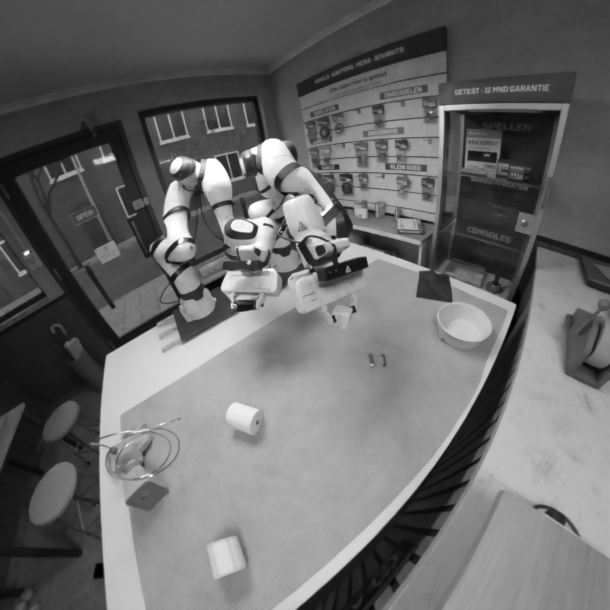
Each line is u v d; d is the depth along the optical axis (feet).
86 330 5.075
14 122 2.276
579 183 2.139
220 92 5.128
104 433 1.716
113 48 2.282
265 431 1.760
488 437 1.510
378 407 1.810
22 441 3.072
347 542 0.998
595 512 0.566
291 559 0.938
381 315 2.775
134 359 2.671
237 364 2.441
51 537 2.012
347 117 4.749
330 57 4.040
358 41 3.366
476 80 1.842
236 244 2.237
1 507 1.842
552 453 0.900
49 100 2.554
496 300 2.614
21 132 2.447
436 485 2.035
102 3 1.392
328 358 2.355
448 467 2.235
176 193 2.475
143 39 2.404
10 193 2.727
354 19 3.052
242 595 0.758
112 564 0.801
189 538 1.027
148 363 2.584
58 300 4.272
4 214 2.762
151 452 1.585
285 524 1.130
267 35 3.499
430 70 2.832
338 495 1.269
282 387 2.129
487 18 1.776
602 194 1.934
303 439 1.670
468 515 0.815
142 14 1.858
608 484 0.628
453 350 2.135
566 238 2.653
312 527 1.102
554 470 0.821
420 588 0.596
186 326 3.017
